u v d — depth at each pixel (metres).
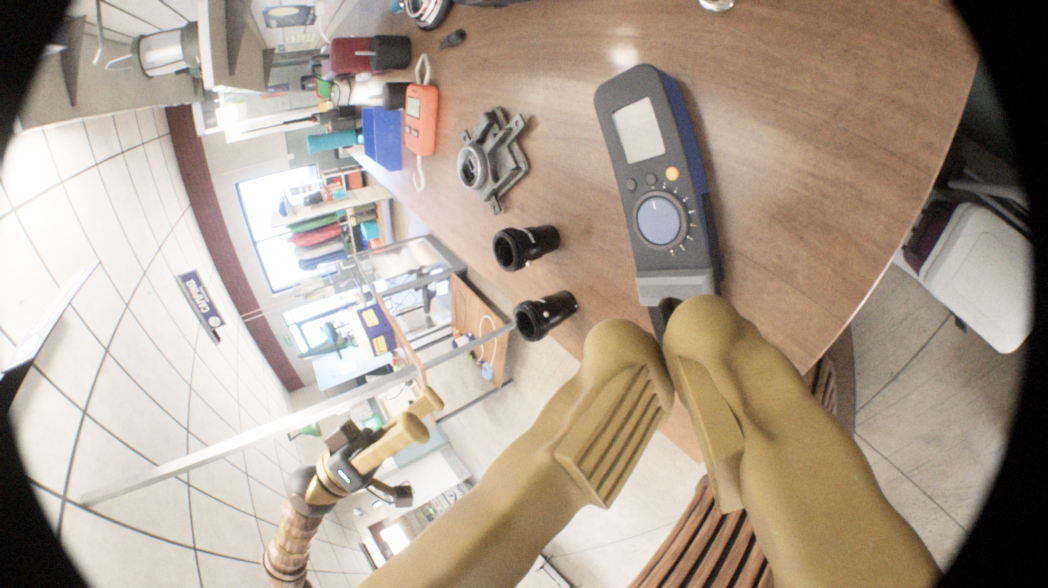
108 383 0.853
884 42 0.052
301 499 0.241
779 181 0.135
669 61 0.161
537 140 0.291
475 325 2.356
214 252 3.608
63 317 0.571
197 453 0.859
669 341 0.059
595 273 0.289
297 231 2.949
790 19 0.087
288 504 0.254
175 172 2.485
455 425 4.891
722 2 0.109
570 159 0.267
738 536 0.309
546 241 0.300
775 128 0.125
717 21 0.122
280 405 4.949
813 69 0.092
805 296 0.139
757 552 0.260
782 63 0.105
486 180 0.344
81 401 0.571
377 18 0.527
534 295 0.380
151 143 1.805
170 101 0.602
